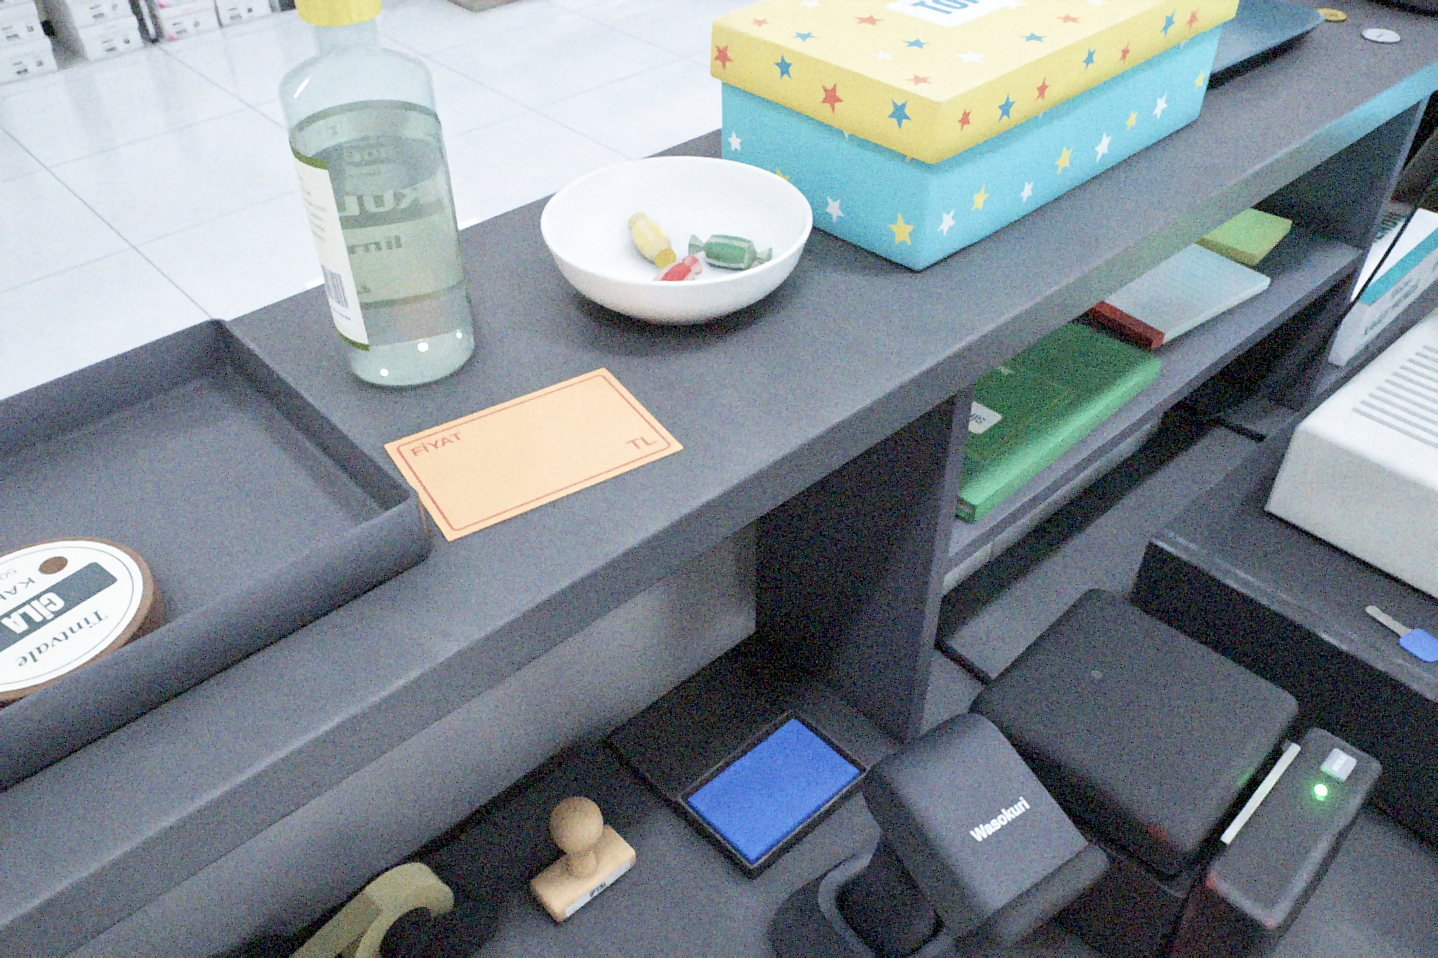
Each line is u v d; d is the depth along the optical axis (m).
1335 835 0.627
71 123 3.500
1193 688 0.683
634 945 0.714
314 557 0.411
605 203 0.616
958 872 0.519
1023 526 0.973
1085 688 0.684
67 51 3.945
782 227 0.600
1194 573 0.803
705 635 0.929
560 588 0.440
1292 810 0.637
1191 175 0.689
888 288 0.597
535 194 3.122
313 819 0.721
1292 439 0.795
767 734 0.820
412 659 0.412
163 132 3.444
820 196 0.630
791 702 0.854
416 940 0.665
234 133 3.434
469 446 0.501
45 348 2.590
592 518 0.467
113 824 0.363
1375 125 0.799
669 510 0.470
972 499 0.736
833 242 0.633
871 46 0.591
